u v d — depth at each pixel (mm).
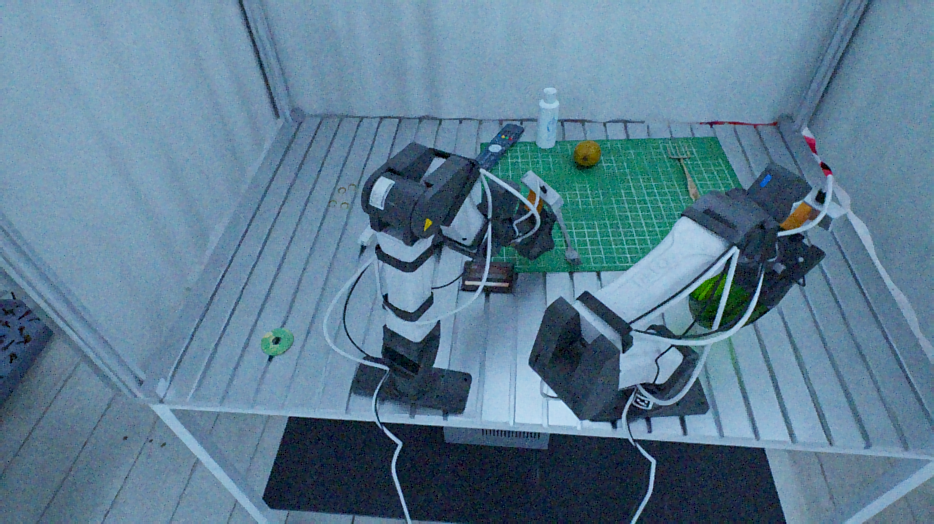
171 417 1022
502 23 1306
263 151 1743
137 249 976
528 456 1527
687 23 1281
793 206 671
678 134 1420
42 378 2021
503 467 1508
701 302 897
